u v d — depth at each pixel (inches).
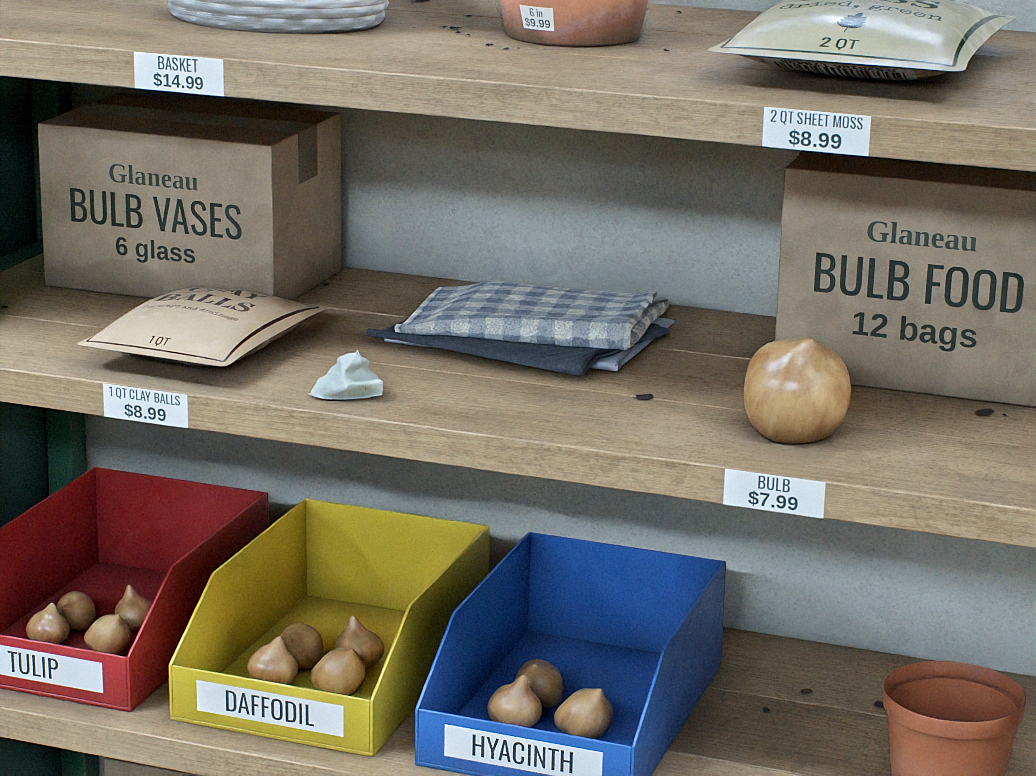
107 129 87.18
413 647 84.08
